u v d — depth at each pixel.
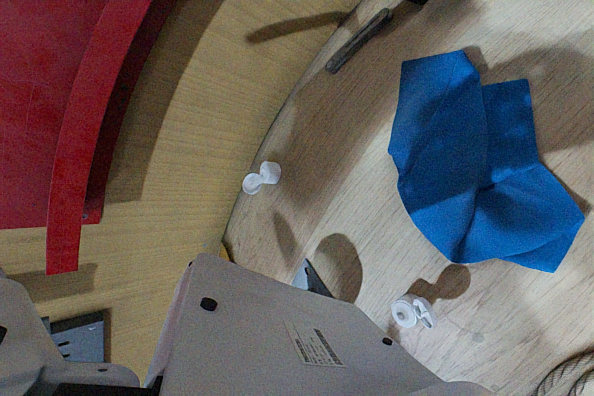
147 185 0.116
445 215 0.183
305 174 0.232
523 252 0.185
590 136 0.206
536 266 0.188
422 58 0.232
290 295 0.067
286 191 0.232
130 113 0.085
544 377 0.179
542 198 0.200
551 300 0.190
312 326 0.057
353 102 0.236
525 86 0.216
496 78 0.222
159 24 0.082
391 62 0.238
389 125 0.227
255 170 0.244
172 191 0.146
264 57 0.193
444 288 0.199
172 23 0.092
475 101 0.205
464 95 0.206
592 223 0.196
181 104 0.128
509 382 0.180
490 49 0.227
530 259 0.190
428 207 0.186
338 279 0.210
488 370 0.184
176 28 0.097
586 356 0.173
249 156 0.236
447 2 0.242
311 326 0.056
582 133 0.207
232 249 0.234
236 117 0.195
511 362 0.184
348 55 0.241
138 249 0.116
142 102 0.093
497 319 0.191
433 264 0.204
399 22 0.245
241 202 0.241
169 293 0.163
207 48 0.131
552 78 0.217
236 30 0.148
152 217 0.127
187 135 0.146
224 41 0.143
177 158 0.142
